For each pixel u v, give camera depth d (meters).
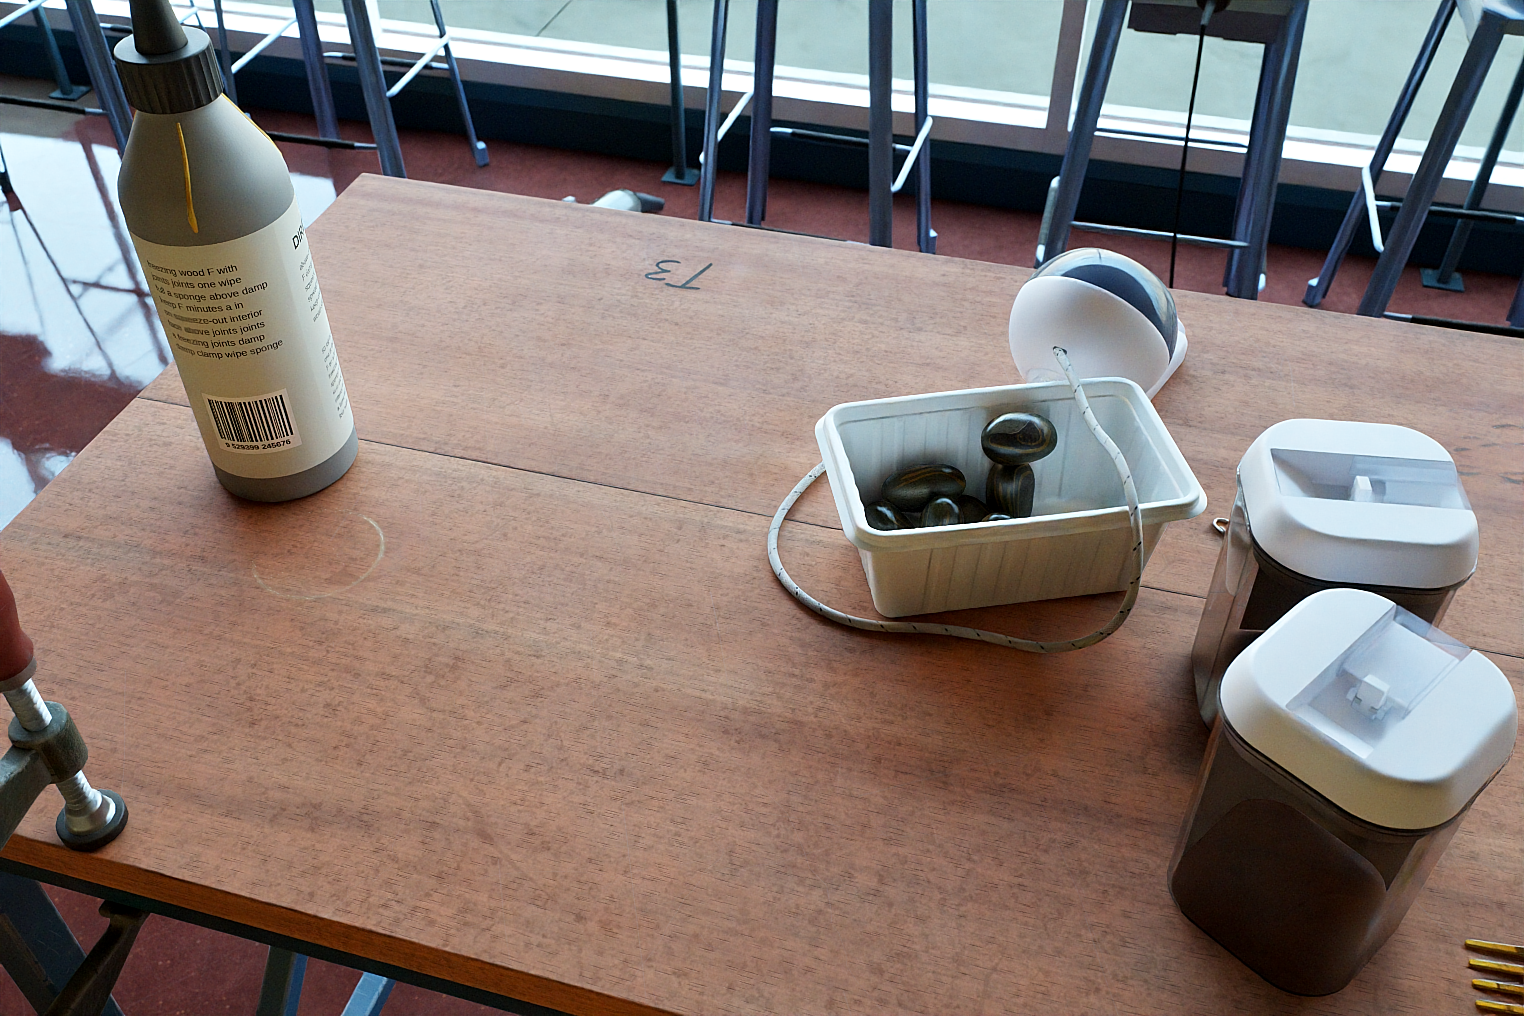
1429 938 0.601
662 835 0.643
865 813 0.652
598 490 0.825
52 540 0.796
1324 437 0.627
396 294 0.984
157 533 0.799
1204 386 0.897
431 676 0.717
